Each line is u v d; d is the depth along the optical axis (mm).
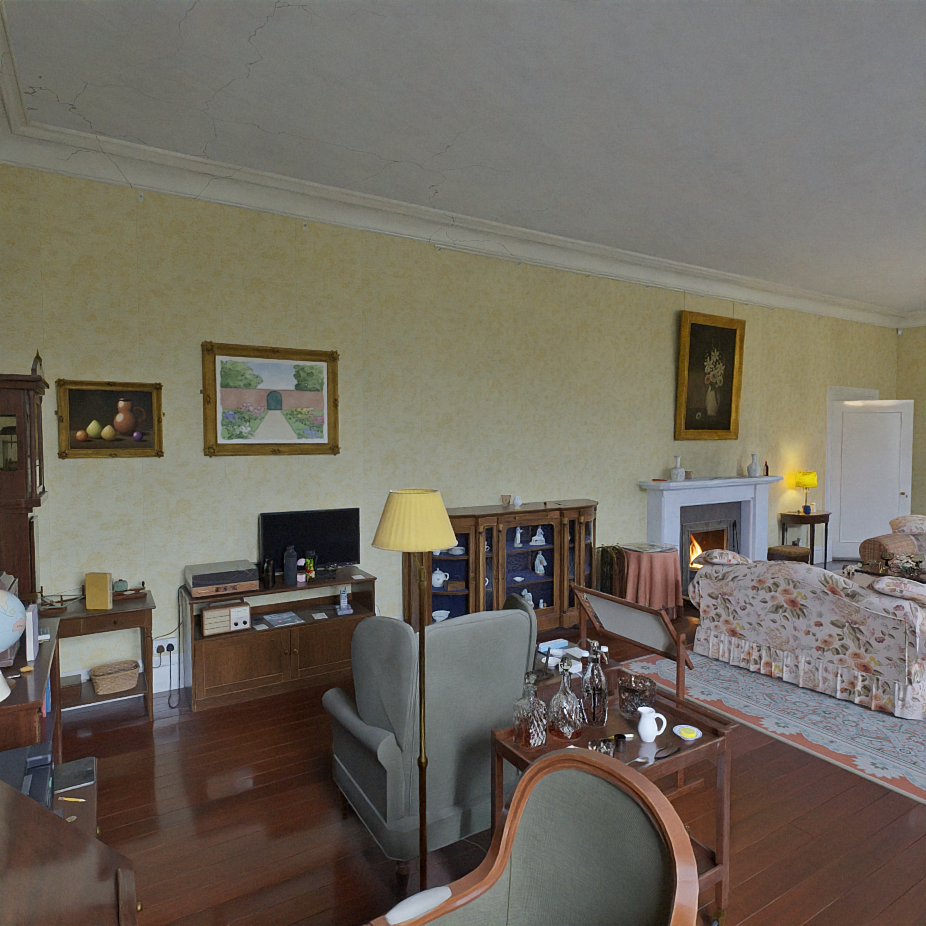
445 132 3665
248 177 4203
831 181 4381
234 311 4340
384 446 4977
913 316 9024
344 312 4760
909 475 8269
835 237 5614
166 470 4151
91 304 3891
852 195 4636
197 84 3161
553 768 1522
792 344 7887
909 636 3695
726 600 4617
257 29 2736
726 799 2083
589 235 5544
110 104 3349
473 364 5390
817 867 2452
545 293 5776
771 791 2978
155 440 4088
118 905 1207
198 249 4203
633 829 1347
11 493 2771
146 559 4107
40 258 3745
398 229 4951
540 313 5754
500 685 2389
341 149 3878
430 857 2515
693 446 6956
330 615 4383
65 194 3799
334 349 4730
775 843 2597
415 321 5081
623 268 6244
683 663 2920
